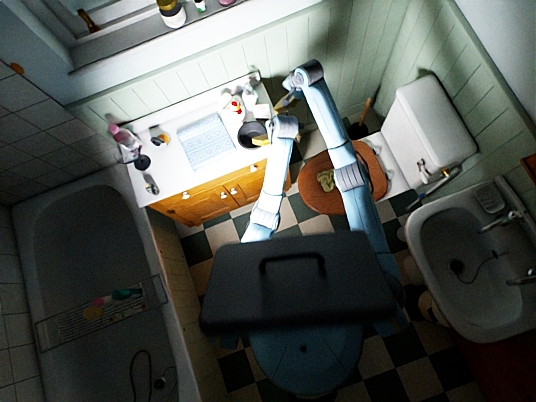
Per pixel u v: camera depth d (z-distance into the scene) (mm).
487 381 1817
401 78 1880
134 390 2009
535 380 1368
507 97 1205
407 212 2235
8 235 1834
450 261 1497
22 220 1891
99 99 1386
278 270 488
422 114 1521
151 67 1367
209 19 1236
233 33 1358
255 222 1298
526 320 1294
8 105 1279
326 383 888
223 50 1394
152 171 1612
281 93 1852
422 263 1376
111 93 1380
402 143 1722
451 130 1491
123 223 2256
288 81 1190
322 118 1127
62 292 1942
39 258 1870
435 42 1488
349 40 1646
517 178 1329
